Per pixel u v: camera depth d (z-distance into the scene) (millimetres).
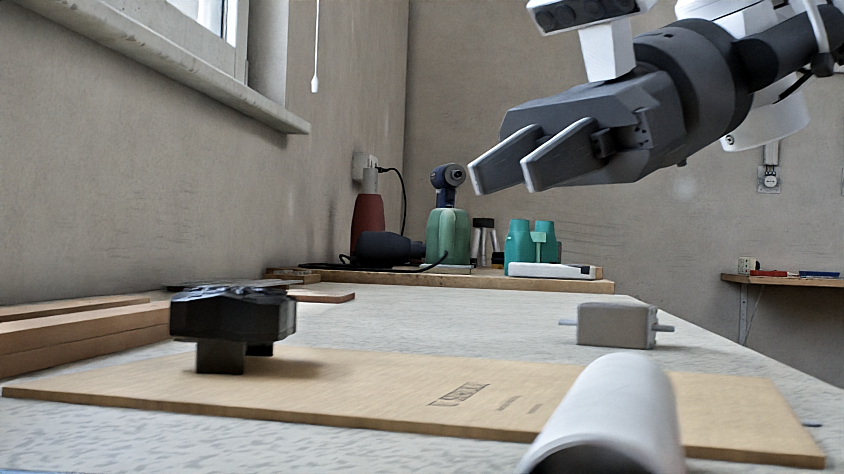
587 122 587
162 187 1255
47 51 948
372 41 2790
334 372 461
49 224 965
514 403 388
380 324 812
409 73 3540
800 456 307
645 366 285
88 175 1045
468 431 334
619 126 590
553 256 1836
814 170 3387
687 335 823
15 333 439
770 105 706
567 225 3472
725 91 648
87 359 507
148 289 1221
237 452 297
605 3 610
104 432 320
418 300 1212
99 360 505
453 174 2039
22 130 907
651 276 3438
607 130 587
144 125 1189
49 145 959
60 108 978
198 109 1377
